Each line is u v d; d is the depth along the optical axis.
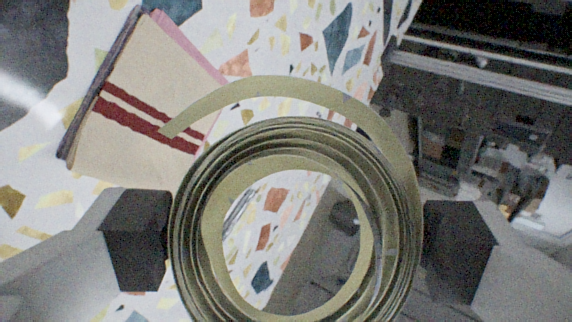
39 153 0.274
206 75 0.371
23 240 0.287
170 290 0.464
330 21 0.571
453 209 0.086
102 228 0.078
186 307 0.087
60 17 0.255
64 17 0.257
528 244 9.653
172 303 0.477
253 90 0.108
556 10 1.289
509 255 0.074
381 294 0.089
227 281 0.095
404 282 0.089
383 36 0.784
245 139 0.099
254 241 0.610
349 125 0.796
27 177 0.273
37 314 0.070
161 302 0.457
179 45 0.336
